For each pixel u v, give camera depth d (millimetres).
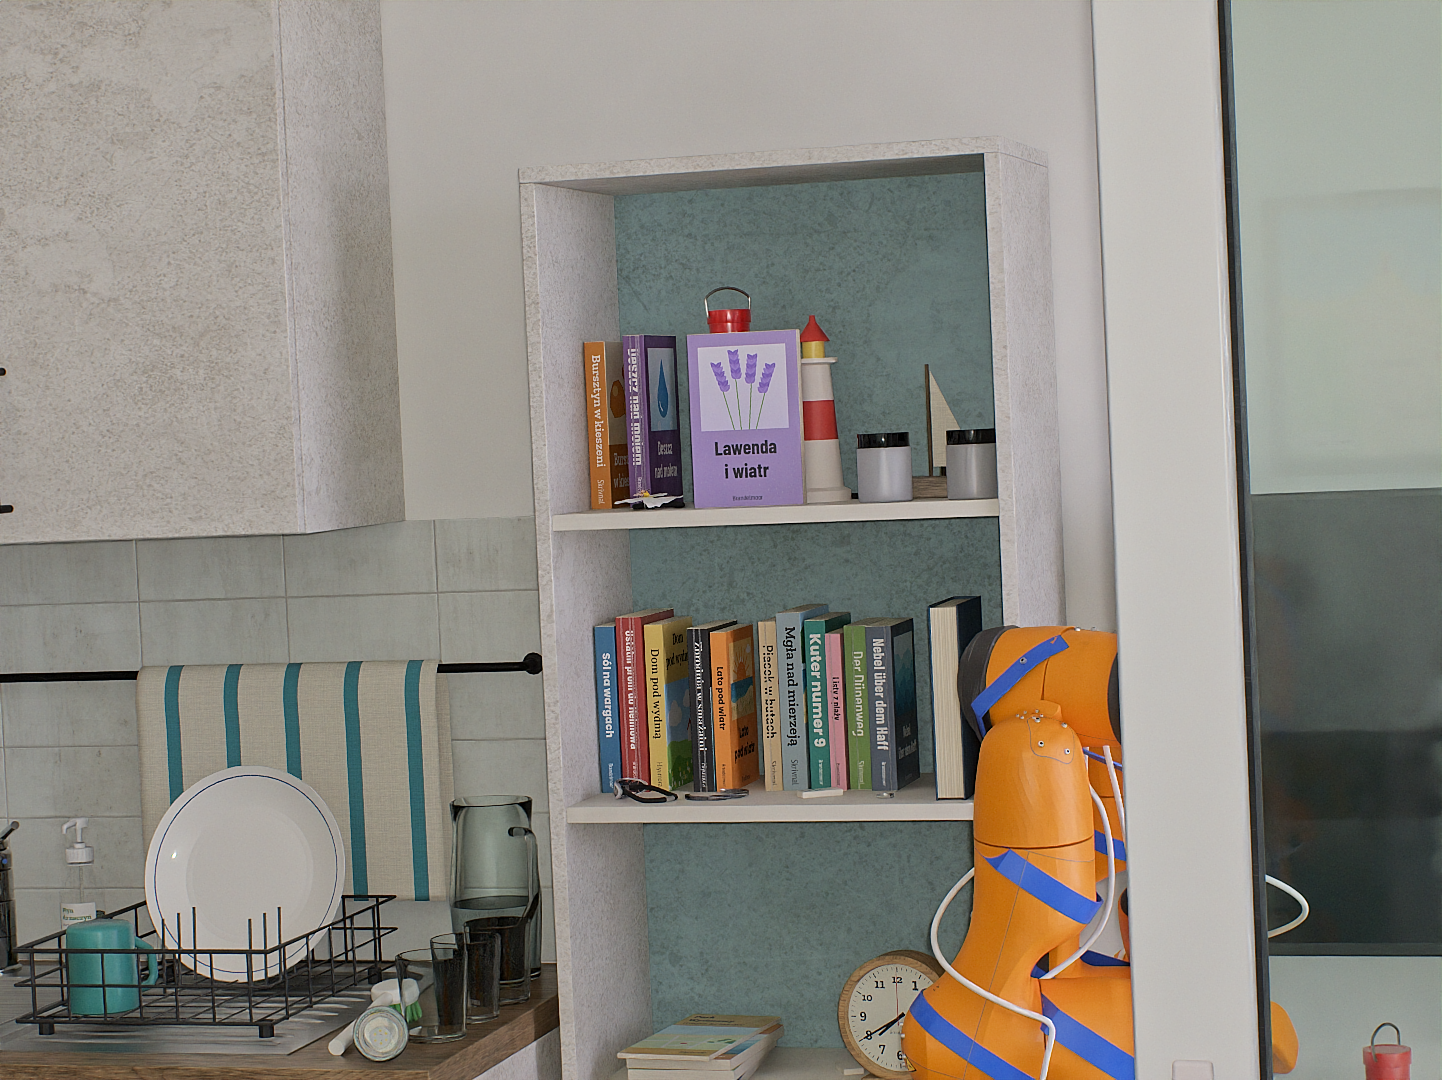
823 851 3835
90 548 4079
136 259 3687
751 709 3779
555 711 3610
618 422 3761
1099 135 2331
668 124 3847
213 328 3665
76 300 3710
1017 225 3522
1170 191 2316
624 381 3710
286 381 3644
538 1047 3660
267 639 4019
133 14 3671
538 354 3592
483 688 3944
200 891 3859
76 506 3725
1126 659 2345
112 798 4090
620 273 3865
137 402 3696
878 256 3777
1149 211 2321
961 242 3749
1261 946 2345
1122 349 2333
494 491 3933
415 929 3986
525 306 3594
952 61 3748
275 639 4016
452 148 3923
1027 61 3724
